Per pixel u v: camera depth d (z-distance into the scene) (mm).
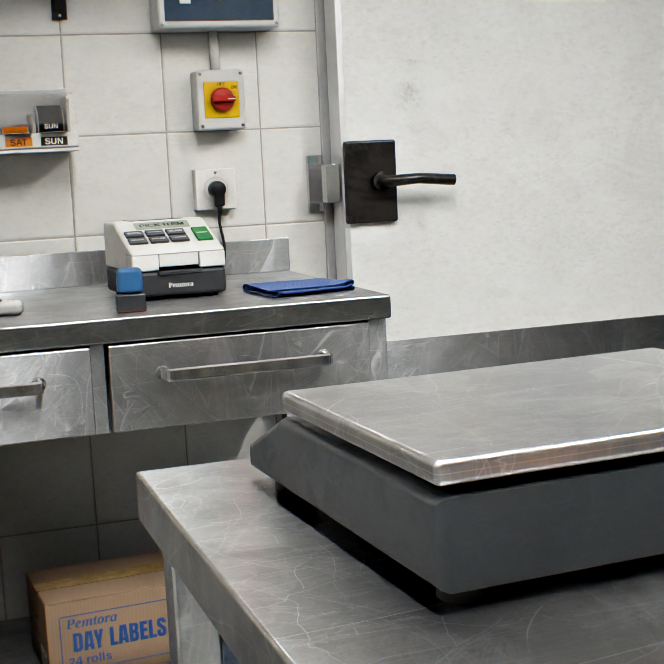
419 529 656
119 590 2255
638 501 679
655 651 586
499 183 2733
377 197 2629
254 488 915
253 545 779
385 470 702
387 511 694
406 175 2586
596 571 701
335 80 2600
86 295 2360
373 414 753
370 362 2141
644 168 2844
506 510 649
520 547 654
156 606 2279
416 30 2631
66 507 2603
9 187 2492
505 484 658
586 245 2819
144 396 2021
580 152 2787
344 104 2598
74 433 1991
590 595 664
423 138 2664
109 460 2621
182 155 2596
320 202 2662
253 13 2521
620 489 674
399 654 598
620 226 2841
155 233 2255
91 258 2545
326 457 775
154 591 2274
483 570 648
